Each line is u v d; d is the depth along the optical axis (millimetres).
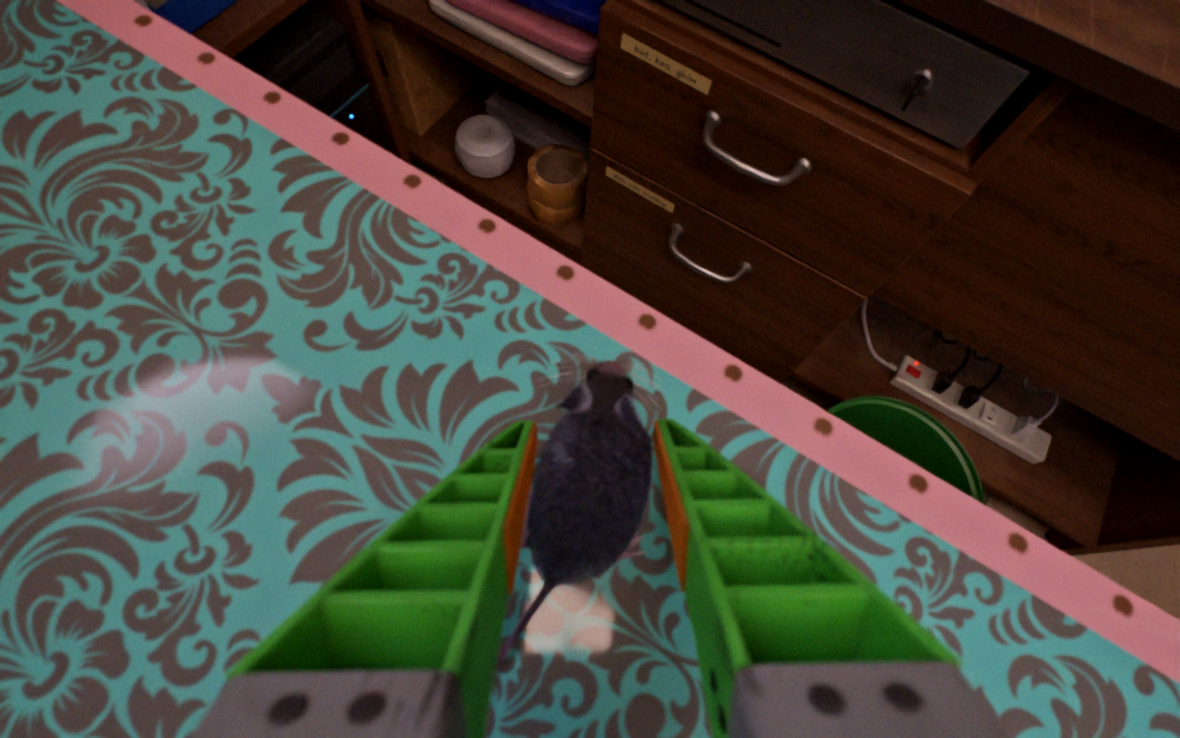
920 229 612
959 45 481
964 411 969
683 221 809
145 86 235
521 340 206
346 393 194
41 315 196
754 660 100
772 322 884
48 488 175
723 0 558
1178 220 515
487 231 224
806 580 113
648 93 664
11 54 236
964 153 562
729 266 833
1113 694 178
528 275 218
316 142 234
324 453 186
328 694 76
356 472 184
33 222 208
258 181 223
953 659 81
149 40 247
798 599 96
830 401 1118
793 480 195
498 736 161
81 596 165
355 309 206
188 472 180
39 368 189
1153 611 190
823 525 190
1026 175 555
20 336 192
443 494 134
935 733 71
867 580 99
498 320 208
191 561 171
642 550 182
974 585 187
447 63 1079
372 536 178
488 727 161
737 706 79
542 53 775
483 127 1055
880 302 1070
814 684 77
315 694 76
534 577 177
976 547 193
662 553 183
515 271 219
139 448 182
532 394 199
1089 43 417
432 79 1067
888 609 92
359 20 816
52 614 163
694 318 997
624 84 672
